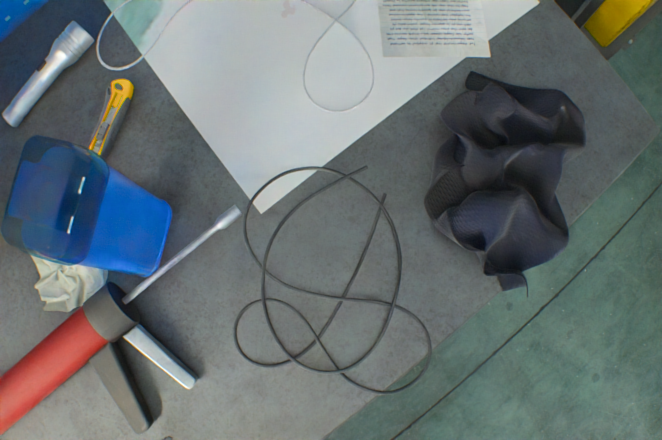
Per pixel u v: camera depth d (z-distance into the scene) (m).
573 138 0.614
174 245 0.618
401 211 0.628
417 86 0.653
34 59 0.659
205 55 0.658
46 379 0.539
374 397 0.592
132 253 0.516
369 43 0.662
